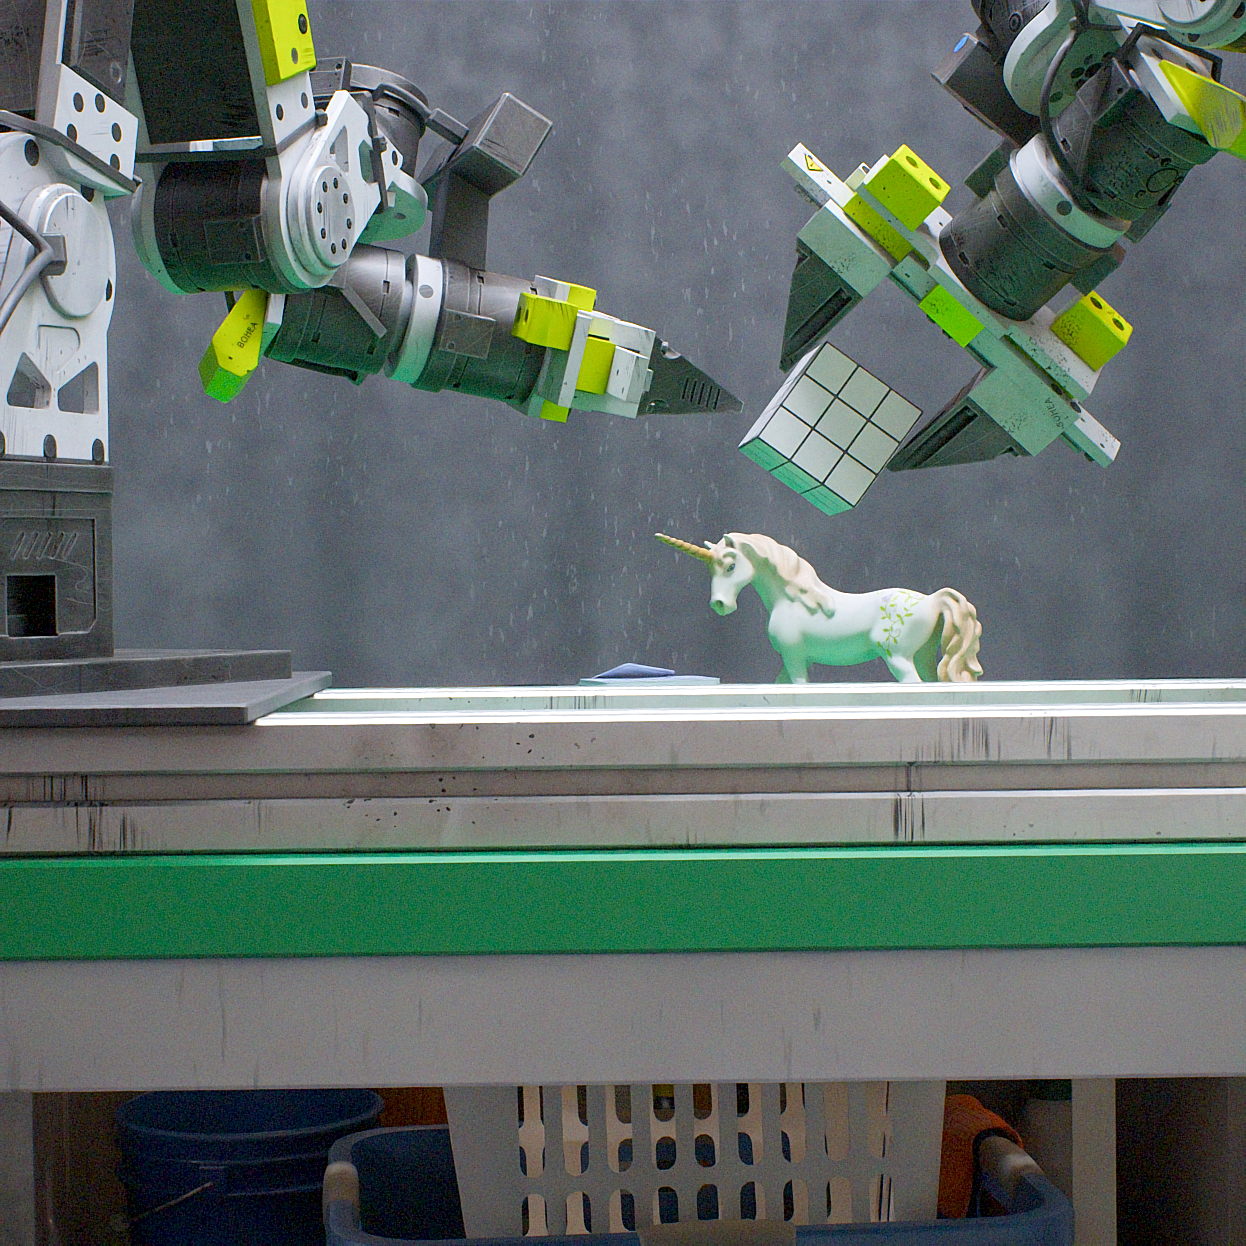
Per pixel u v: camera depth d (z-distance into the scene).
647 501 1.782
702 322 1.781
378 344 1.074
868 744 0.723
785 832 0.723
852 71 1.782
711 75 1.777
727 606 1.104
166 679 0.812
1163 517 1.789
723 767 0.724
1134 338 1.780
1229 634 1.790
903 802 0.724
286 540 1.788
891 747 0.723
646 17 1.771
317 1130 2.391
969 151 1.774
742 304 1.774
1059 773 0.731
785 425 1.134
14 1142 2.243
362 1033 0.721
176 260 0.997
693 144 1.779
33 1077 0.721
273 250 0.980
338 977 0.721
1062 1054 0.724
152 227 0.993
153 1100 2.563
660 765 0.723
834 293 1.114
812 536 1.782
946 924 0.712
